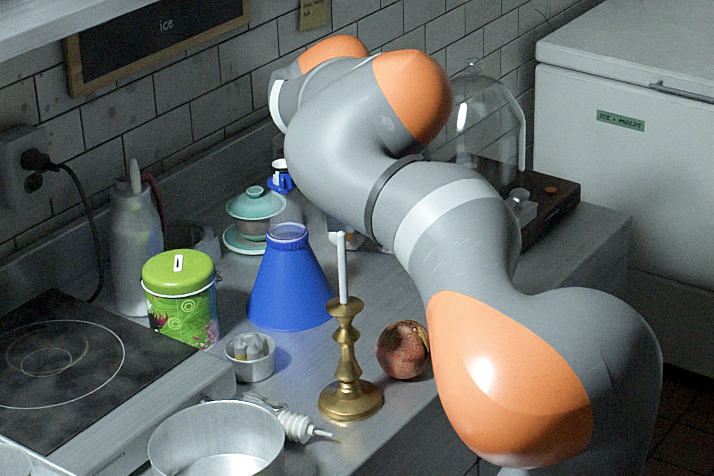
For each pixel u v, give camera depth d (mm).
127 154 2095
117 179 1906
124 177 1911
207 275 1850
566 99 3216
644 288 3302
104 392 1673
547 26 3315
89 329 1802
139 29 2036
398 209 1472
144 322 1941
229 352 1841
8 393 1657
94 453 1566
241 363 1801
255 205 2128
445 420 1868
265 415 1630
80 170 2009
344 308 1716
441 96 1597
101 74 1984
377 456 1707
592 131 3213
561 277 2118
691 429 3196
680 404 3287
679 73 3051
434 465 1867
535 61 3298
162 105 2144
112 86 2033
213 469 1640
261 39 2336
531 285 2092
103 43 1974
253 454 1667
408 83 1572
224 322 1953
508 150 3273
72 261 1999
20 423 1603
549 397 1287
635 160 3183
